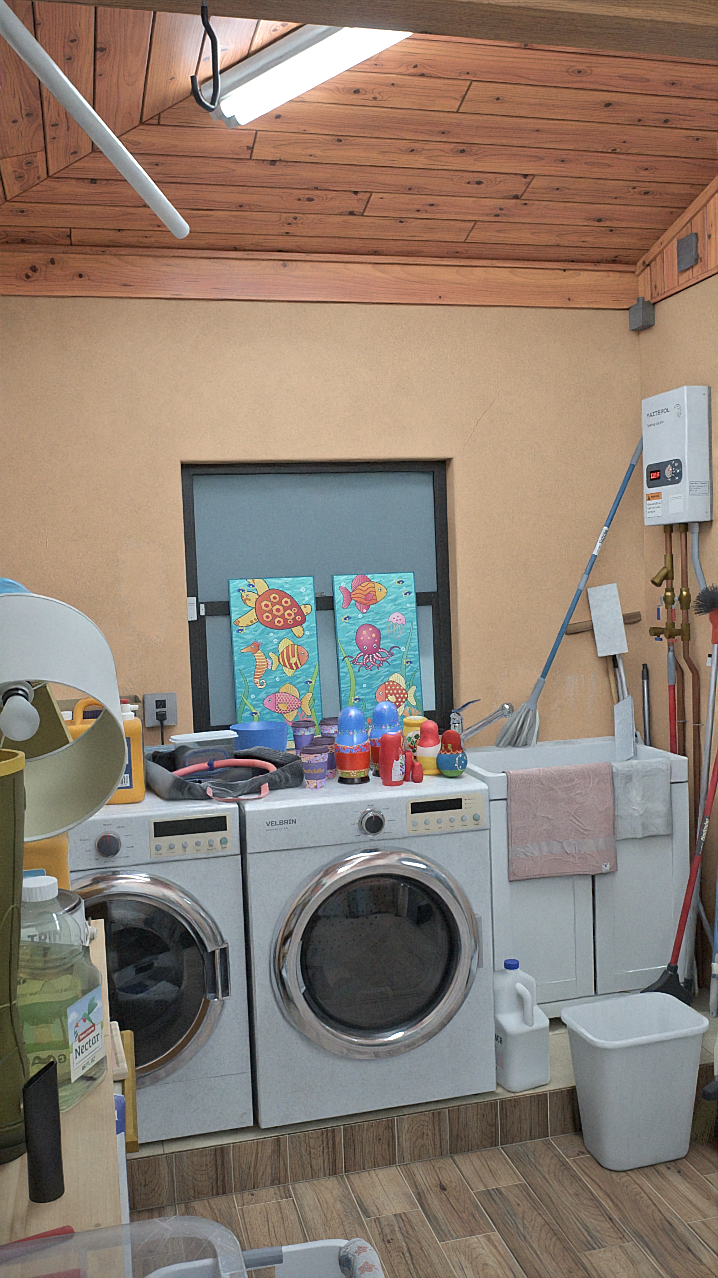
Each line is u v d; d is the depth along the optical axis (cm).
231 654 378.7
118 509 357.4
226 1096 289.7
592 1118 294.5
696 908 351.4
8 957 120.4
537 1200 279.2
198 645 374.2
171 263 355.5
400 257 372.1
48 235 339.6
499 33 205.0
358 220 348.5
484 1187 286.1
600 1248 258.5
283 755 324.6
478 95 293.3
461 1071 302.7
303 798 289.7
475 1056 303.5
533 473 392.4
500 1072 311.8
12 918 120.1
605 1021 309.5
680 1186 282.7
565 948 347.8
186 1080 286.8
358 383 374.9
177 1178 283.5
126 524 358.3
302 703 378.6
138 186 189.5
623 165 332.2
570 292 390.2
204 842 283.8
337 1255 216.8
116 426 355.8
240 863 287.3
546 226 363.0
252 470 375.5
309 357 370.2
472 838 299.7
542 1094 308.1
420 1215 274.7
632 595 404.6
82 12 225.2
